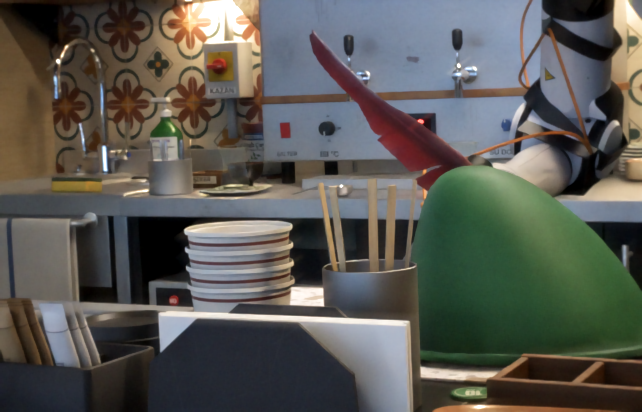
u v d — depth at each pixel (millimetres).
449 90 2766
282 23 2923
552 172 1686
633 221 2322
